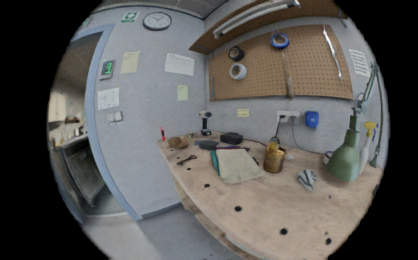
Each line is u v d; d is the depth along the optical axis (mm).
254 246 70
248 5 228
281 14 225
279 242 61
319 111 318
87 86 216
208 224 519
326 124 294
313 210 91
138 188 593
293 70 364
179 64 764
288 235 67
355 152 68
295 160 326
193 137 792
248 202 184
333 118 257
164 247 295
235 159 367
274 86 474
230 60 663
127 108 533
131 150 577
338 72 160
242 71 551
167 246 318
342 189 77
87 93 232
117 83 433
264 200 180
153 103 679
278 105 499
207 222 539
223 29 455
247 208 166
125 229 278
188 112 911
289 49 335
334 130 256
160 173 757
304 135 401
